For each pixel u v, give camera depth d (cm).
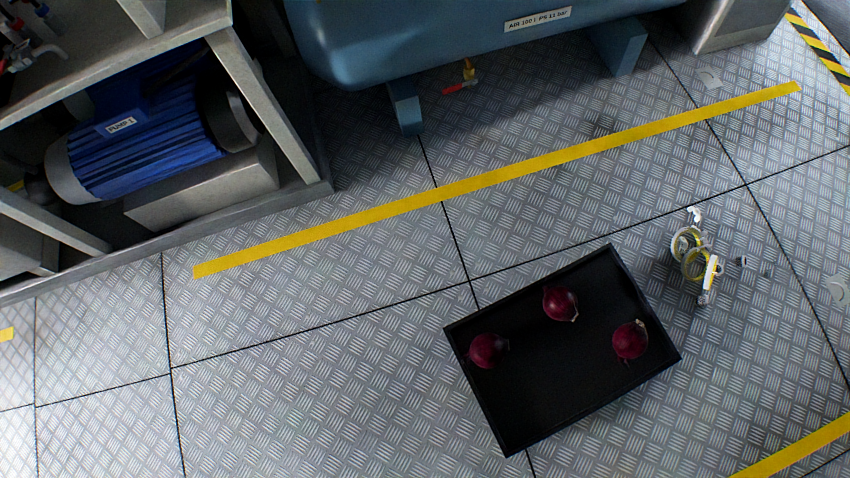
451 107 124.8
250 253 115.1
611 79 122.2
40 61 66.3
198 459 96.0
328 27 83.9
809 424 81.0
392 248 110.8
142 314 112.4
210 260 115.8
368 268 109.5
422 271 107.5
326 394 99.0
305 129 124.6
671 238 102.4
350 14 83.2
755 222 100.7
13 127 109.2
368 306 105.9
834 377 83.6
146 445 98.5
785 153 106.5
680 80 119.4
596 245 104.4
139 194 106.9
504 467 88.4
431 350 100.1
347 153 123.2
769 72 117.1
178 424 99.8
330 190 116.4
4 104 62.9
